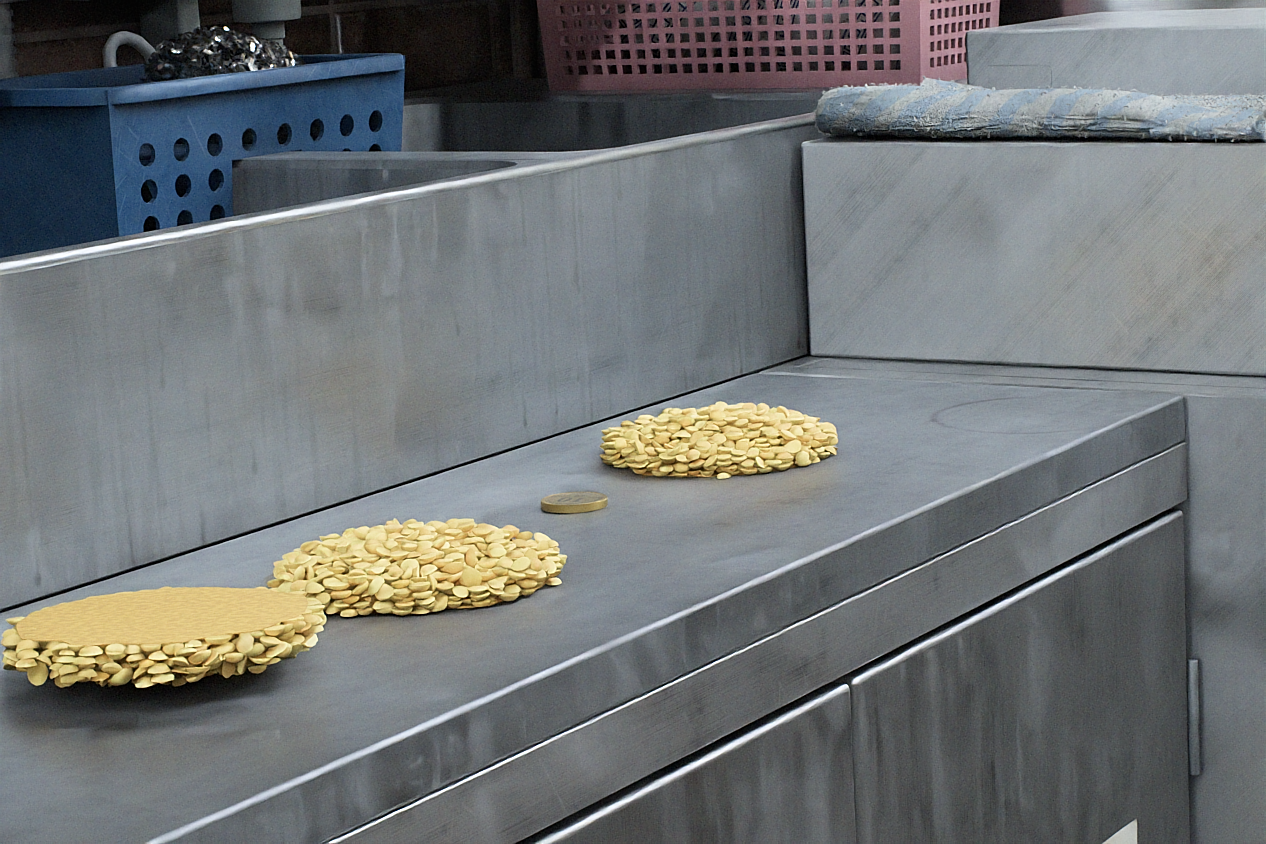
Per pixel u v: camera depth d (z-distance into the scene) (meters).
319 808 0.742
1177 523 1.211
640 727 0.869
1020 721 1.092
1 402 0.930
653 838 0.878
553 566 0.924
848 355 1.351
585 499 1.046
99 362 0.966
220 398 1.018
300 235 1.050
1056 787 1.123
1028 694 1.097
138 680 0.800
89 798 0.727
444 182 1.124
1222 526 1.217
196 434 1.009
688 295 1.275
